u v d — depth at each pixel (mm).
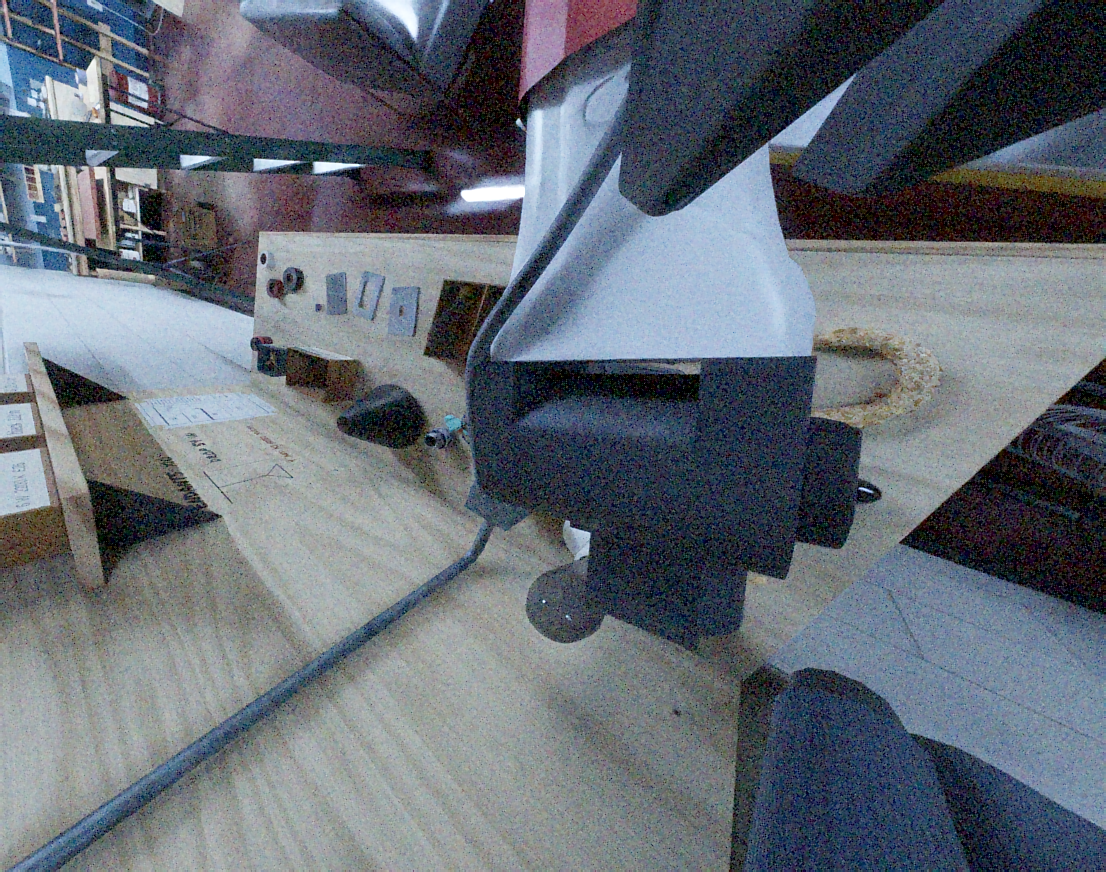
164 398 942
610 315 78
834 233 893
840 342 311
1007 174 256
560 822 269
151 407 874
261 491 613
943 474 292
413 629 405
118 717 288
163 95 3755
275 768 273
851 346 312
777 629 377
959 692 457
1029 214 721
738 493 66
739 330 65
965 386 280
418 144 1694
